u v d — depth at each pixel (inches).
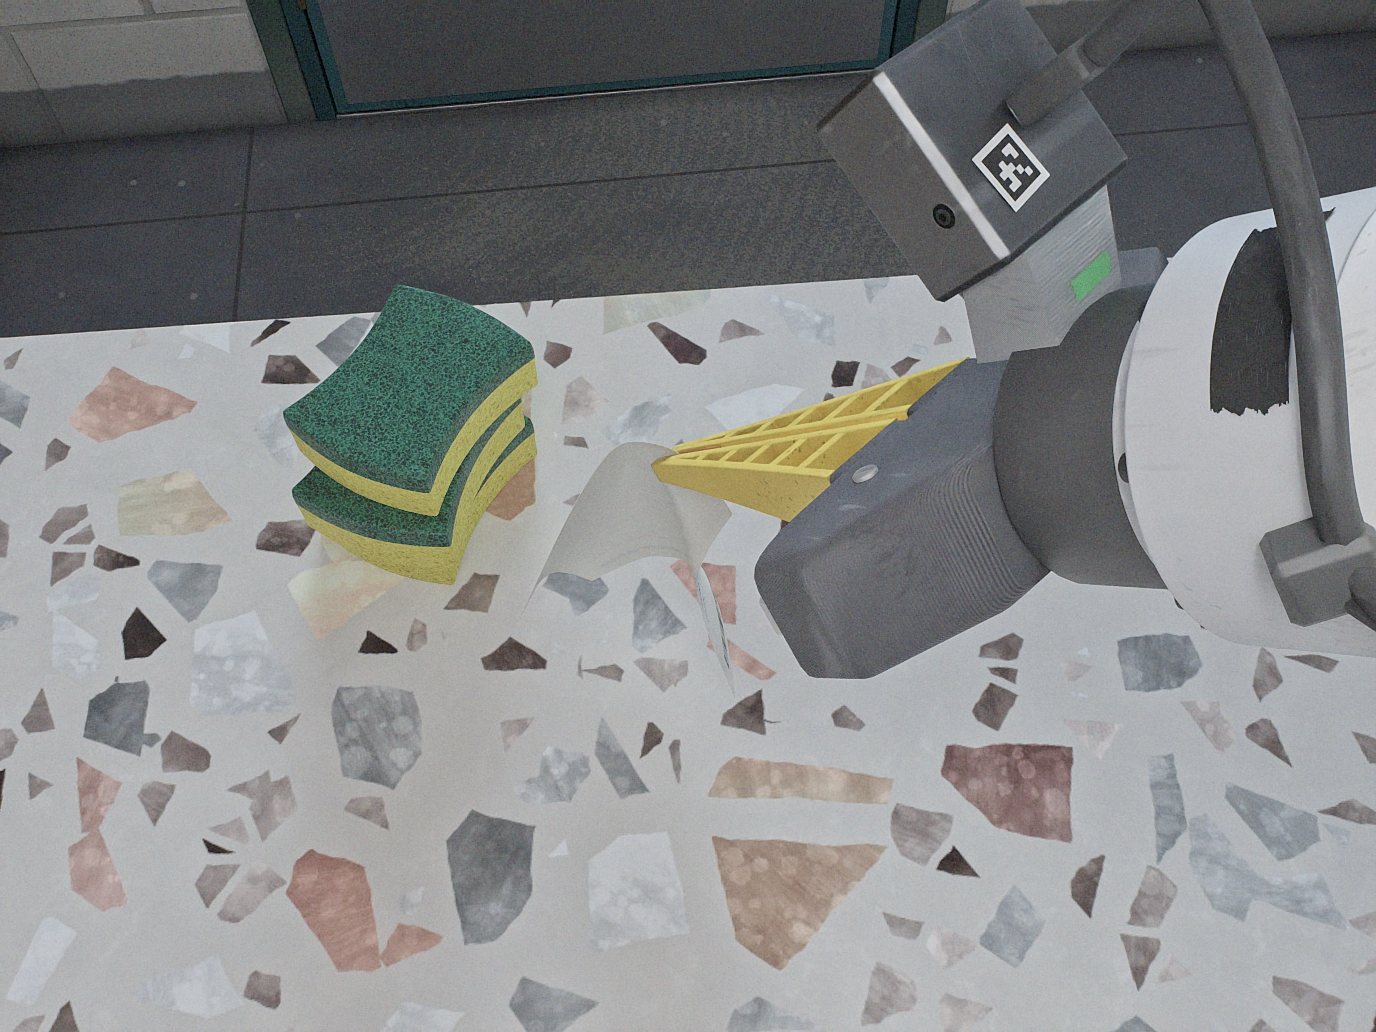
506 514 22.97
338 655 21.55
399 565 21.97
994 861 19.57
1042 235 9.25
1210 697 20.94
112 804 20.23
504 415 21.78
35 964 18.96
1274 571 7.32
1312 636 8.27
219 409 24.29
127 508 23.14
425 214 73.42
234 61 73.36
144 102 75.02
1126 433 8.45
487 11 72.35
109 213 73.79
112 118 75.72
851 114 9.24
